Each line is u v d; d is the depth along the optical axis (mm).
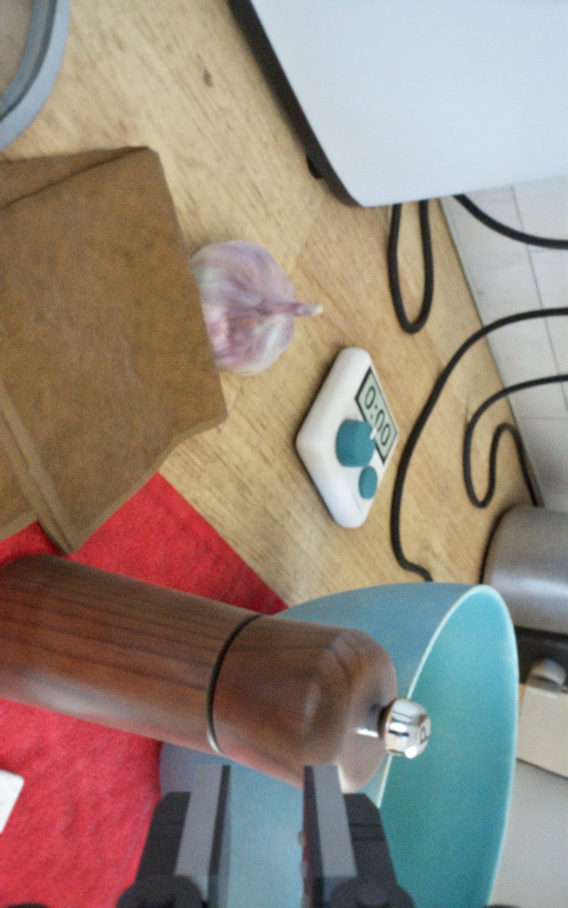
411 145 378
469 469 662
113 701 217
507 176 386
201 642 208
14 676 236
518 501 824
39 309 257
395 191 416
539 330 665
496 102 343
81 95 282
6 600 242
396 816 394
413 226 542
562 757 853
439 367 602
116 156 291
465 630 373
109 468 288
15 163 255
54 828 289
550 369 705
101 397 283
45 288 260
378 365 509
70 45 276
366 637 201
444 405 617
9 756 269
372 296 495
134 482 300
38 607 236
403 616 283
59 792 290
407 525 570
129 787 323
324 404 424
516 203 559
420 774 399
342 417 425
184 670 205
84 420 276
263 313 318
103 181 277
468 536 691
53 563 254
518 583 698
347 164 402
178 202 331
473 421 653
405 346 544
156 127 316
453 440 641
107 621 223
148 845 130
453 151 375
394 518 538
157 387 313
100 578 242
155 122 316
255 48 358
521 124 349
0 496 254
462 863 376
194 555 350
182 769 303
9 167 252
